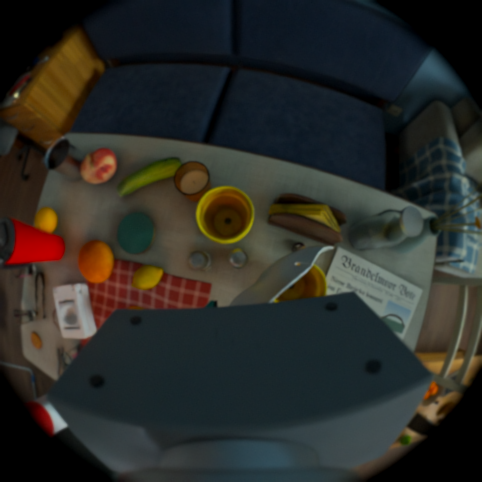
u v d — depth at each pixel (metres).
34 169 1.359
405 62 0.597
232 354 0.085
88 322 0.481
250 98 0.902
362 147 0.871
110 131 0.909
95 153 0.475
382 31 0.511
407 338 0.490
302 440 0.052
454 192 0.667
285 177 0.542
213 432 0.050
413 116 1.012
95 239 0.532
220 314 0.116
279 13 0.596
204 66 0.936
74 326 0.457
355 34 0.584
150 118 0.905
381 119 0.895
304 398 0.059
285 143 0.879
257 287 0.195
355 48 0.653
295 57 0.809
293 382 0.067
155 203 0.539
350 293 0.122
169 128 0.892
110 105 0.916
